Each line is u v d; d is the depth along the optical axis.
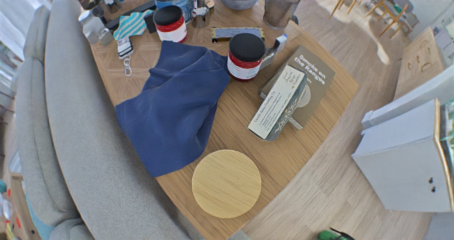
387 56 1.509
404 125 0.630
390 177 0.702
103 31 0.321
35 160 0.178
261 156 0.288
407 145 0.518
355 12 1.763
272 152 0.292
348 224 0.869
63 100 0.260
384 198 0.817
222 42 0.365
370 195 0.941
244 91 0.328
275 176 0.277
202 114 0.290
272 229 0.875
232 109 0.315
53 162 0.224
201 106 0.299
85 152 0.230
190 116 0.286
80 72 0.299
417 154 0.464
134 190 0.235
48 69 0.286
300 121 0.289
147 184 0.284
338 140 1.089
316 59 0.342
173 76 0.314
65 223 0.170
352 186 0.971
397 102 0.795
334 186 0.973
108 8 0.378
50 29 0.348
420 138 0.441
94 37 0.303
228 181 0.179
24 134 0.182
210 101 0.297
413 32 1.785
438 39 0.592
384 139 0.758
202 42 0.363
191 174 0.272
